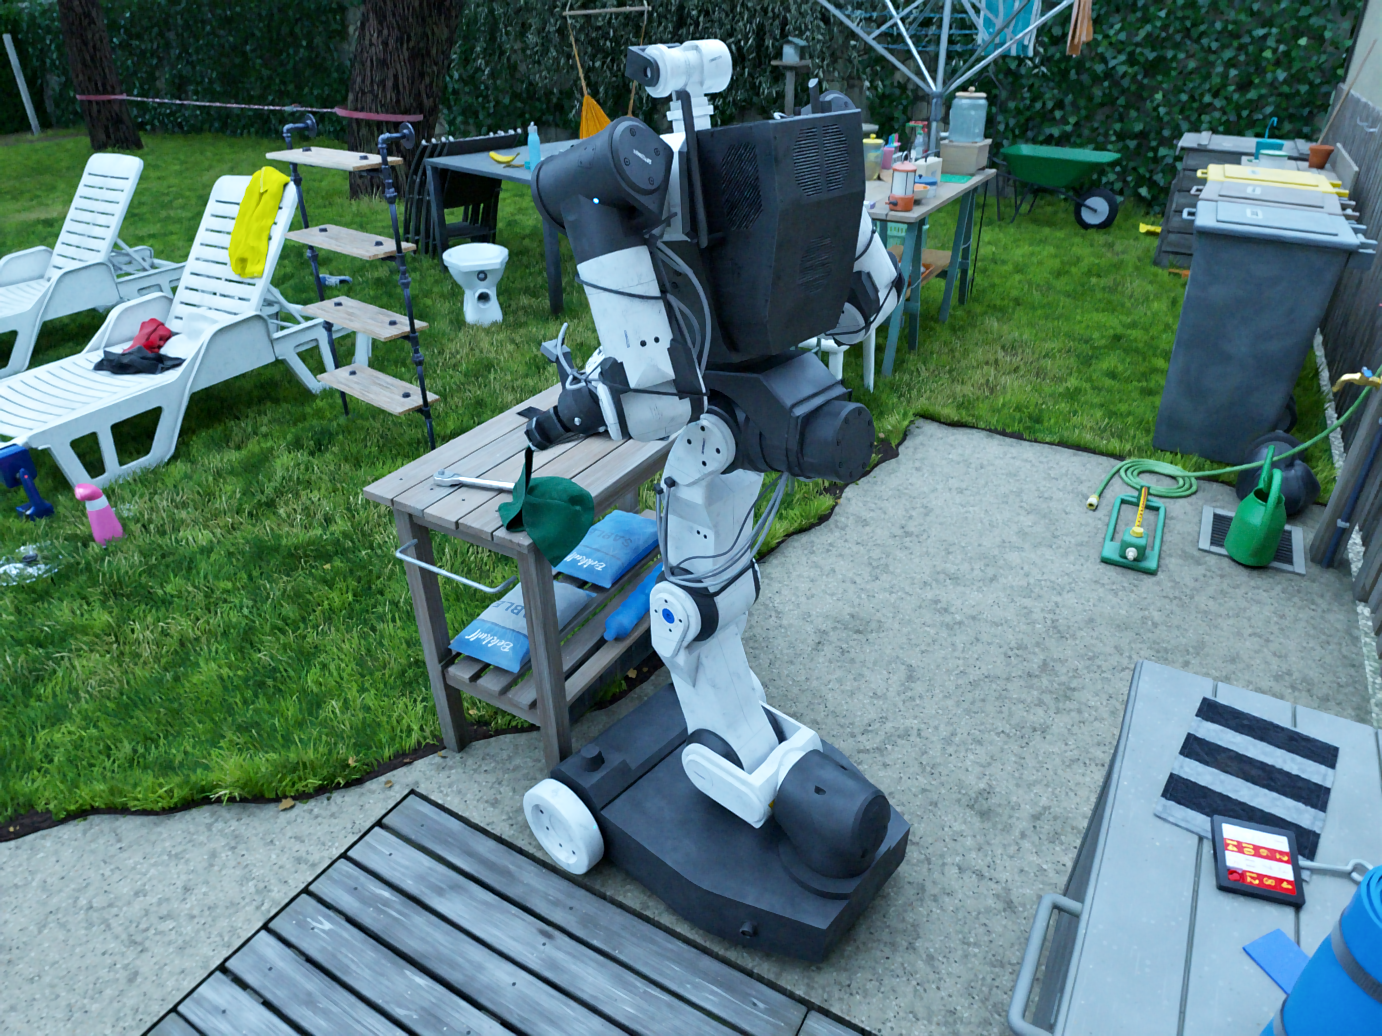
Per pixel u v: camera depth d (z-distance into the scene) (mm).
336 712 2118
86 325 4896
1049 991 1290
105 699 2171
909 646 2378
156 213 7760
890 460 3350
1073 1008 881
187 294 3850
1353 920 701
